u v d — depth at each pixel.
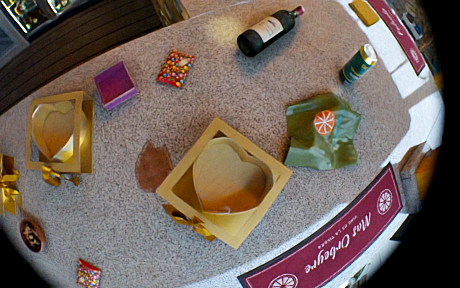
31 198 0.477
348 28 0.716
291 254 0.442
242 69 0.634
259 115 0.586
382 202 0.472
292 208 0.495
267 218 0.488
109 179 0.520
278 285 0.406
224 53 0.653
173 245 0.462
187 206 0.436
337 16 0.736
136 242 0.461
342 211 0.478
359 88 0.620
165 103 0.596
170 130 0.570
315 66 0.644
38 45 1.826
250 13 0.715
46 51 1.786
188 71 0.631
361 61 0.498
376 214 0.459
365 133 0.563
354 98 0.606
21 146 0.537
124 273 0.421
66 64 1.721
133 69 0.634
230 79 0.623
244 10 0.720
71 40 1.821
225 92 0.608
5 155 0.519
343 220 0.467
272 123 0.578
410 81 0.641
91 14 1.936
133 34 1.817
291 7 0.736
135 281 0.414
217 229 0.418
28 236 0.403
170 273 0.431
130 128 0.570
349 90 0.616
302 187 0.514
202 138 0.490
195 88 0.612
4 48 1.588
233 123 0.578
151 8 1.931
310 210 0.490
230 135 0.493
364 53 0.480
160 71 0.620
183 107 0.593
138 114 0.585
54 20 1.816
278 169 0.464
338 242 0.442
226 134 0.494
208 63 0.640
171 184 0.453
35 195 0.483
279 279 0.414
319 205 0.493
